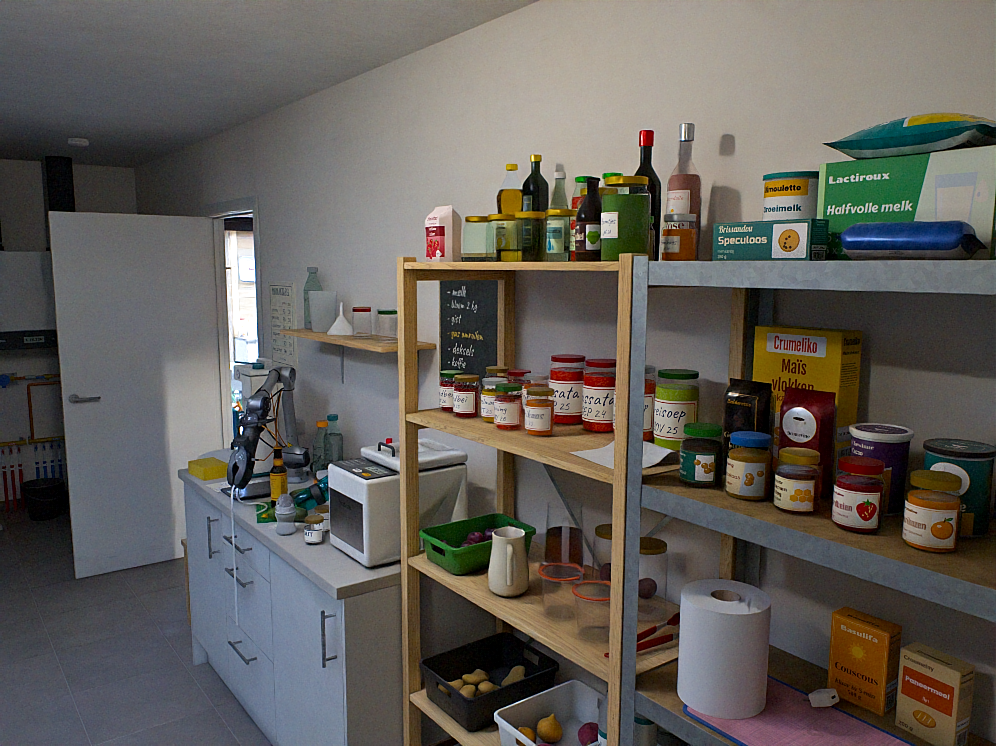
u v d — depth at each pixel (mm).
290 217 3746
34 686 3404
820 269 1173
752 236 1427
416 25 2452
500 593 1989
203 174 4745
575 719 2192
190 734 3060
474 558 2147
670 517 1961
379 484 2294
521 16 2283
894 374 1500
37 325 5426
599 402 1948
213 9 2305
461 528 2330
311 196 3538
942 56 1386
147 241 4560
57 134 4534
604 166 2066
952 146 1229
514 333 2403
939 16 1385
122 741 3014
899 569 1114
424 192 2780
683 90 1842
